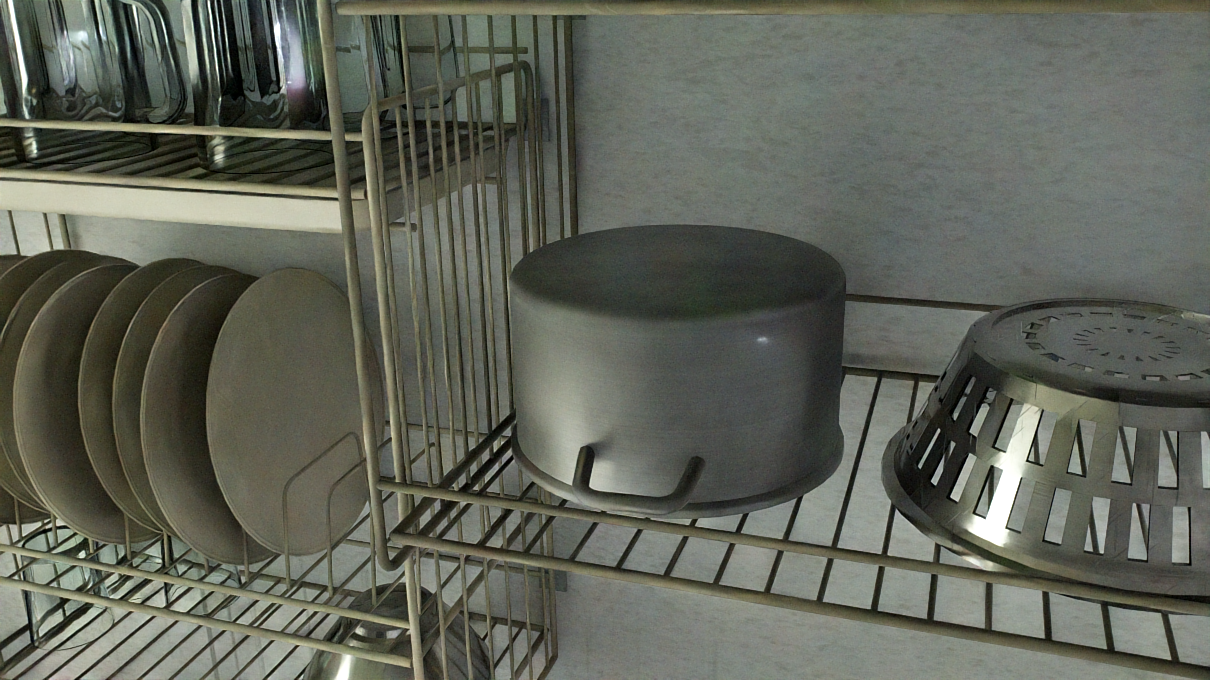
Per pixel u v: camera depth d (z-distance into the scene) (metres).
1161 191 0.667
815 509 0.814
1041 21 0.657
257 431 0.774
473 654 0.854
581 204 0.794
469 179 0.718
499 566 0.917
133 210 0.652
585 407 0.568
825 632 0.847
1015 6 0.387
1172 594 0.486
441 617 0.712
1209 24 0.630
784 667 0.870
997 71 0.674
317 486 0.831
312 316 0.833
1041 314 0.603
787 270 0.600
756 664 0.878
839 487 0.802
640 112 0.756
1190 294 0.681
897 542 0.802
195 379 0.768
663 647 0.902
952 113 0.691
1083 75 0.660
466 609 0.748
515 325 0.606
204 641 1.080
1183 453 0.488
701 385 0.548
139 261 0.946
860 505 0.801
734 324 0.540
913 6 0.398
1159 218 0.673
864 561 0.476
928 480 0.566
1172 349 0.550
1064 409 0.508
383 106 0.580
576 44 0.755
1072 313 0.605
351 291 0.515
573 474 0.588
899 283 0.738
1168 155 0.659
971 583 0.794
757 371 0.552
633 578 0.522
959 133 0.693
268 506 0.772
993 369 0.541
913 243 0.726
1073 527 0.501
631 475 0.570
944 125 0.695
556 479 0.599
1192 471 0.488
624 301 0.556
